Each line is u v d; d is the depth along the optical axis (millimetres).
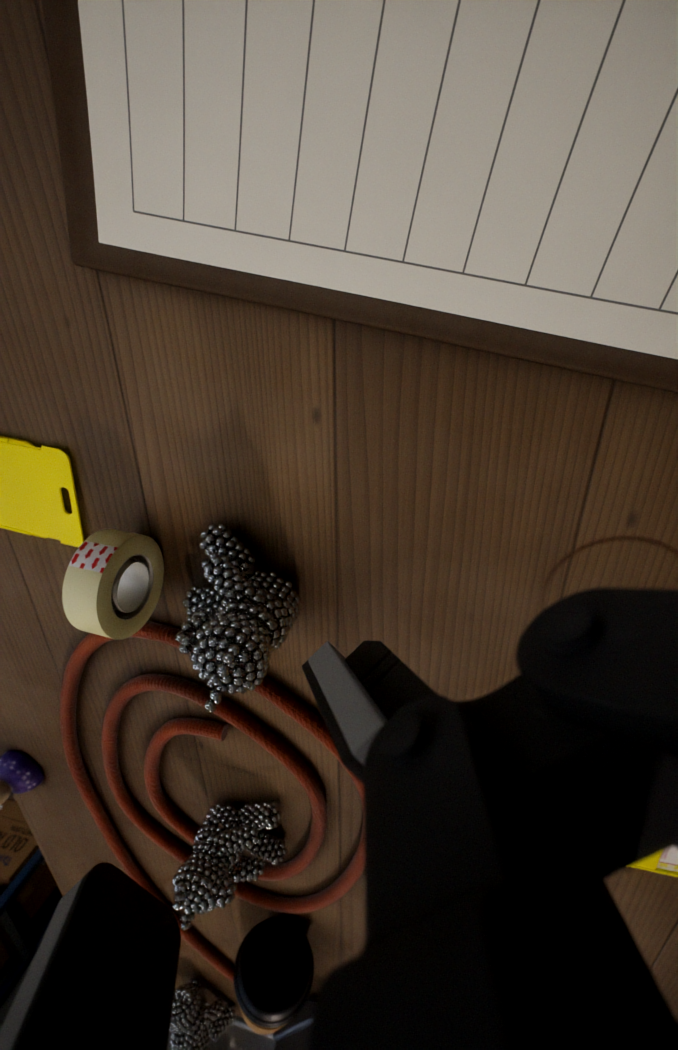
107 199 176
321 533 231
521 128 138
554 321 156
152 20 149
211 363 206
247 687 201
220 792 355
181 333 204
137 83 157
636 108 130
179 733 318
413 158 147
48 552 287
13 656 346
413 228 155
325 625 256
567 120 134
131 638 302
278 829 357
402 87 140
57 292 210
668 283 145
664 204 137
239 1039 1013
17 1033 58
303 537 234
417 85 139
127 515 258
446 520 211
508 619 225
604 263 146
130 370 218
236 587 211
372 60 139
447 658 245
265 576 236
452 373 183
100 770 387
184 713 323
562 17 127
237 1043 1027
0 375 238
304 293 173
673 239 140
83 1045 61
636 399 171
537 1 127
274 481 225
